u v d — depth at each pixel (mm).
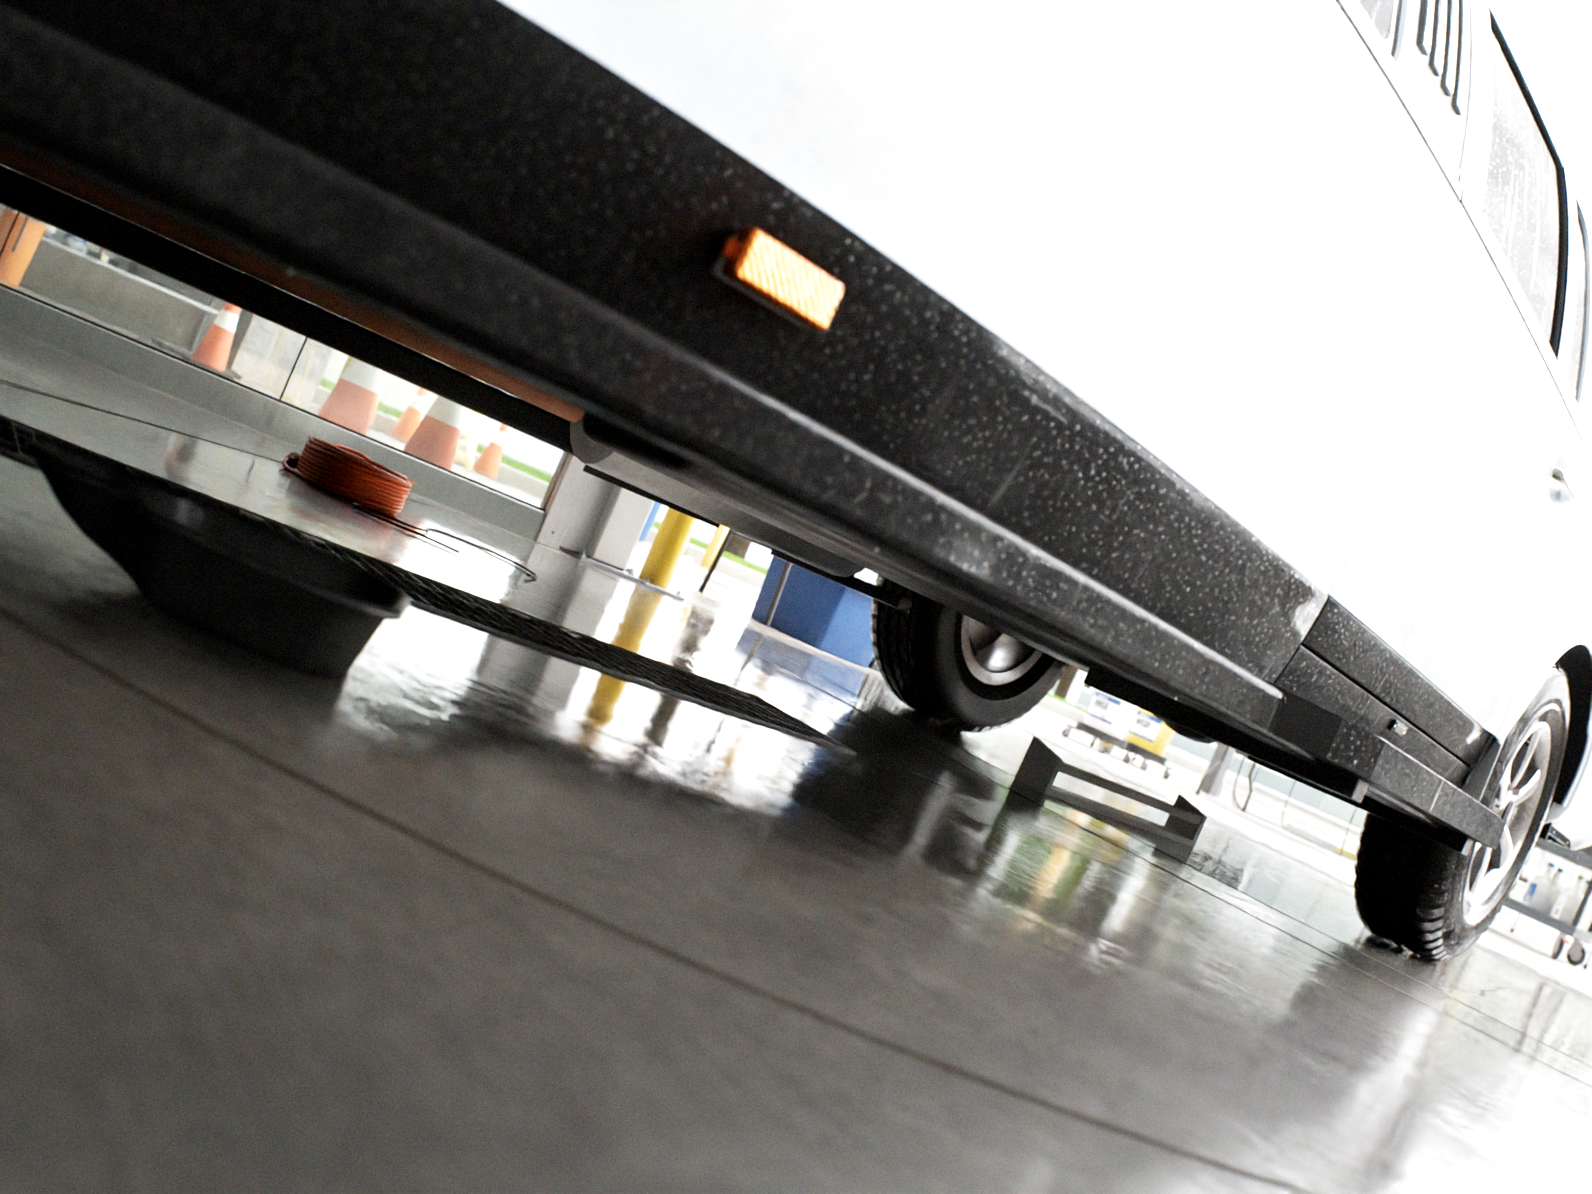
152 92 682
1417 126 1691
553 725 1371
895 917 1157
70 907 473
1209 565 1621
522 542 4073
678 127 972
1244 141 1401
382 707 1095
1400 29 1670
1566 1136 1281
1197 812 3486
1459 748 2460
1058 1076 856
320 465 2846
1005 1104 755
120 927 481
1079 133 1231
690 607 4556
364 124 841
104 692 761
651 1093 573
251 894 584
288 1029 474
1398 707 2172
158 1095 380
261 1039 455
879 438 1230
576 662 1949
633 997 688
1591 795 3376
